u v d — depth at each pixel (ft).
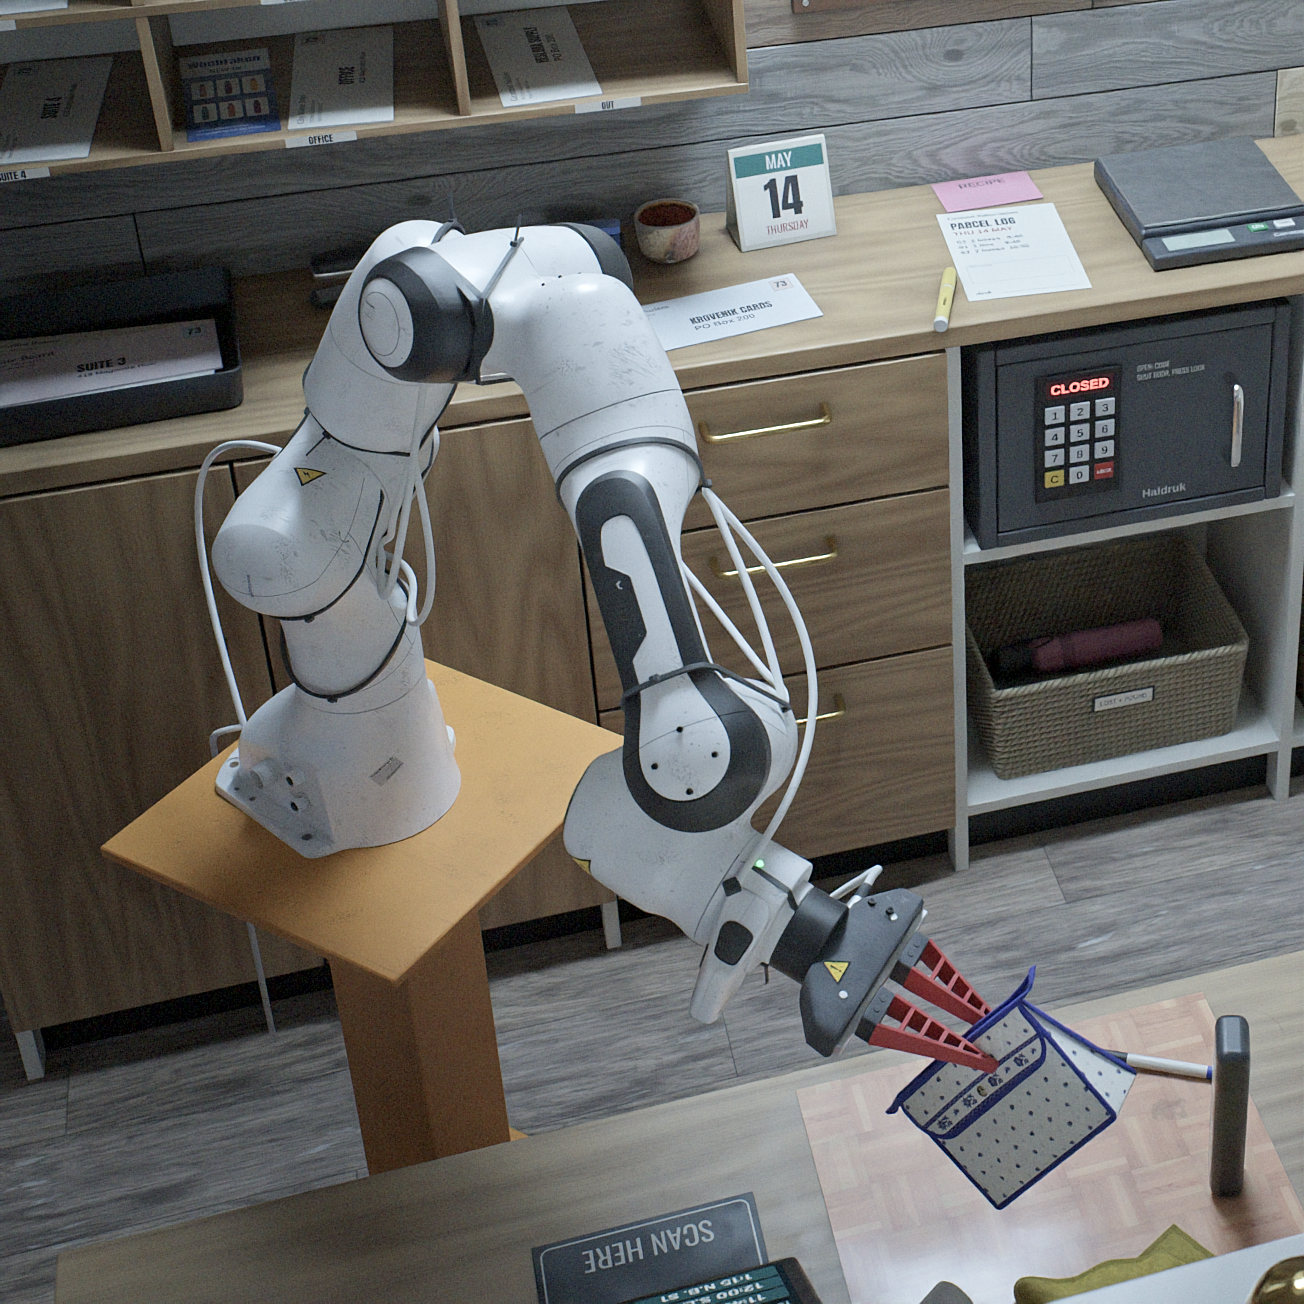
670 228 9.713
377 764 7.312
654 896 5.920
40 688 8.986
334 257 9.446
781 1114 6.704
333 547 6.759
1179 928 10.693
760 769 5.703
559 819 7.509
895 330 9.446
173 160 8.466
